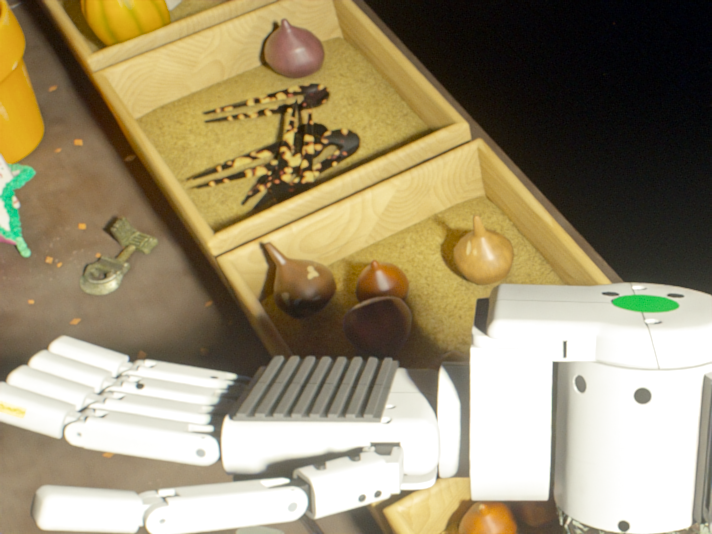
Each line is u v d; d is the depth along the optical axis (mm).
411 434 429
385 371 474
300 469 392
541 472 446
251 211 900
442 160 872
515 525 714
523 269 870
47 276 902
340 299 846
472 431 435
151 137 954
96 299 889
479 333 430
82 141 997
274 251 800
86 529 334
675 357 431
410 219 894
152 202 954
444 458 448
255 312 777
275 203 905
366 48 1003
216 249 822
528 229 877
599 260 924
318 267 816
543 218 837
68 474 793
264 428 420
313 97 977
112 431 411
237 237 827
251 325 871
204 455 419
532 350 431
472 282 849
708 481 454
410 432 429
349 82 998
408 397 455
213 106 975
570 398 454
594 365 439
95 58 939
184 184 921
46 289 894
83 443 411
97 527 336
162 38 964
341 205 840
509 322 426
